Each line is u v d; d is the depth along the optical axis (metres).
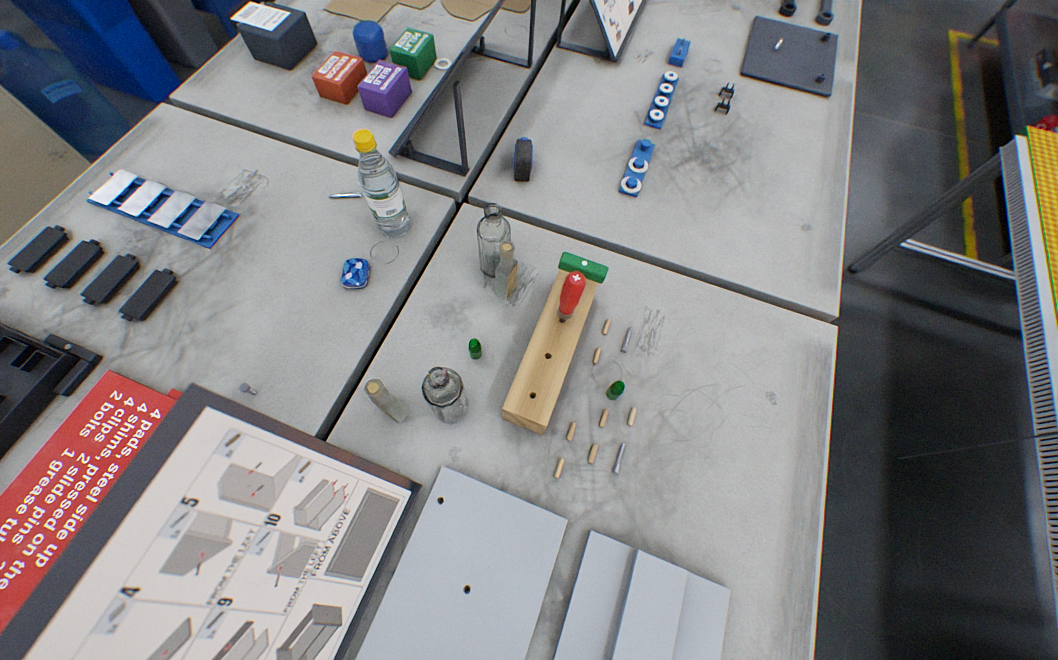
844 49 1.106
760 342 0.743
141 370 0.698
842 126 0.981
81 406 0.656
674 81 1.024
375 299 0.763
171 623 0.399
